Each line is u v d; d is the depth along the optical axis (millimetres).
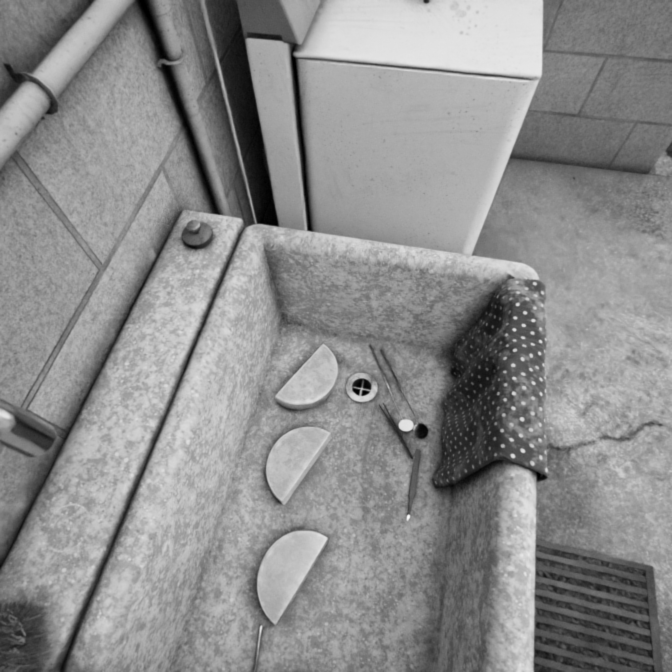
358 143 764
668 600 1062
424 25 678
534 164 1759
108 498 516
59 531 502
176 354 601
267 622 647
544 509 1167
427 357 834
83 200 516
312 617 648
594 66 1434
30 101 395
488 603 468
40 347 493
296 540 671
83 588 475
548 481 1200
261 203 1114
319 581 669
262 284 725
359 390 879
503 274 644
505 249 1569
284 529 705
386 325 806
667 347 1368
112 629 463
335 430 776
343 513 712
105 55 508
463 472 612
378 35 670
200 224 670
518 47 641
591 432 1257
